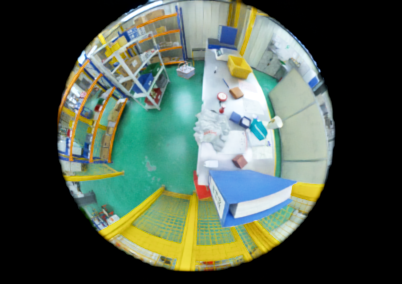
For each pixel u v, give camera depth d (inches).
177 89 70.15
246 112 19.93
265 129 16.99
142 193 45.82
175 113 62.73
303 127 26.48
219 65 26.59
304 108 23.66
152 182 48.65
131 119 64.02
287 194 4.03
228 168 16.34
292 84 30.24
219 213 5.28
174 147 55.38
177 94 68.29
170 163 52.41
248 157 16.69
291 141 38.73
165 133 58.49
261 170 15.47
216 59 28.34
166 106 65.15
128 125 62.45
